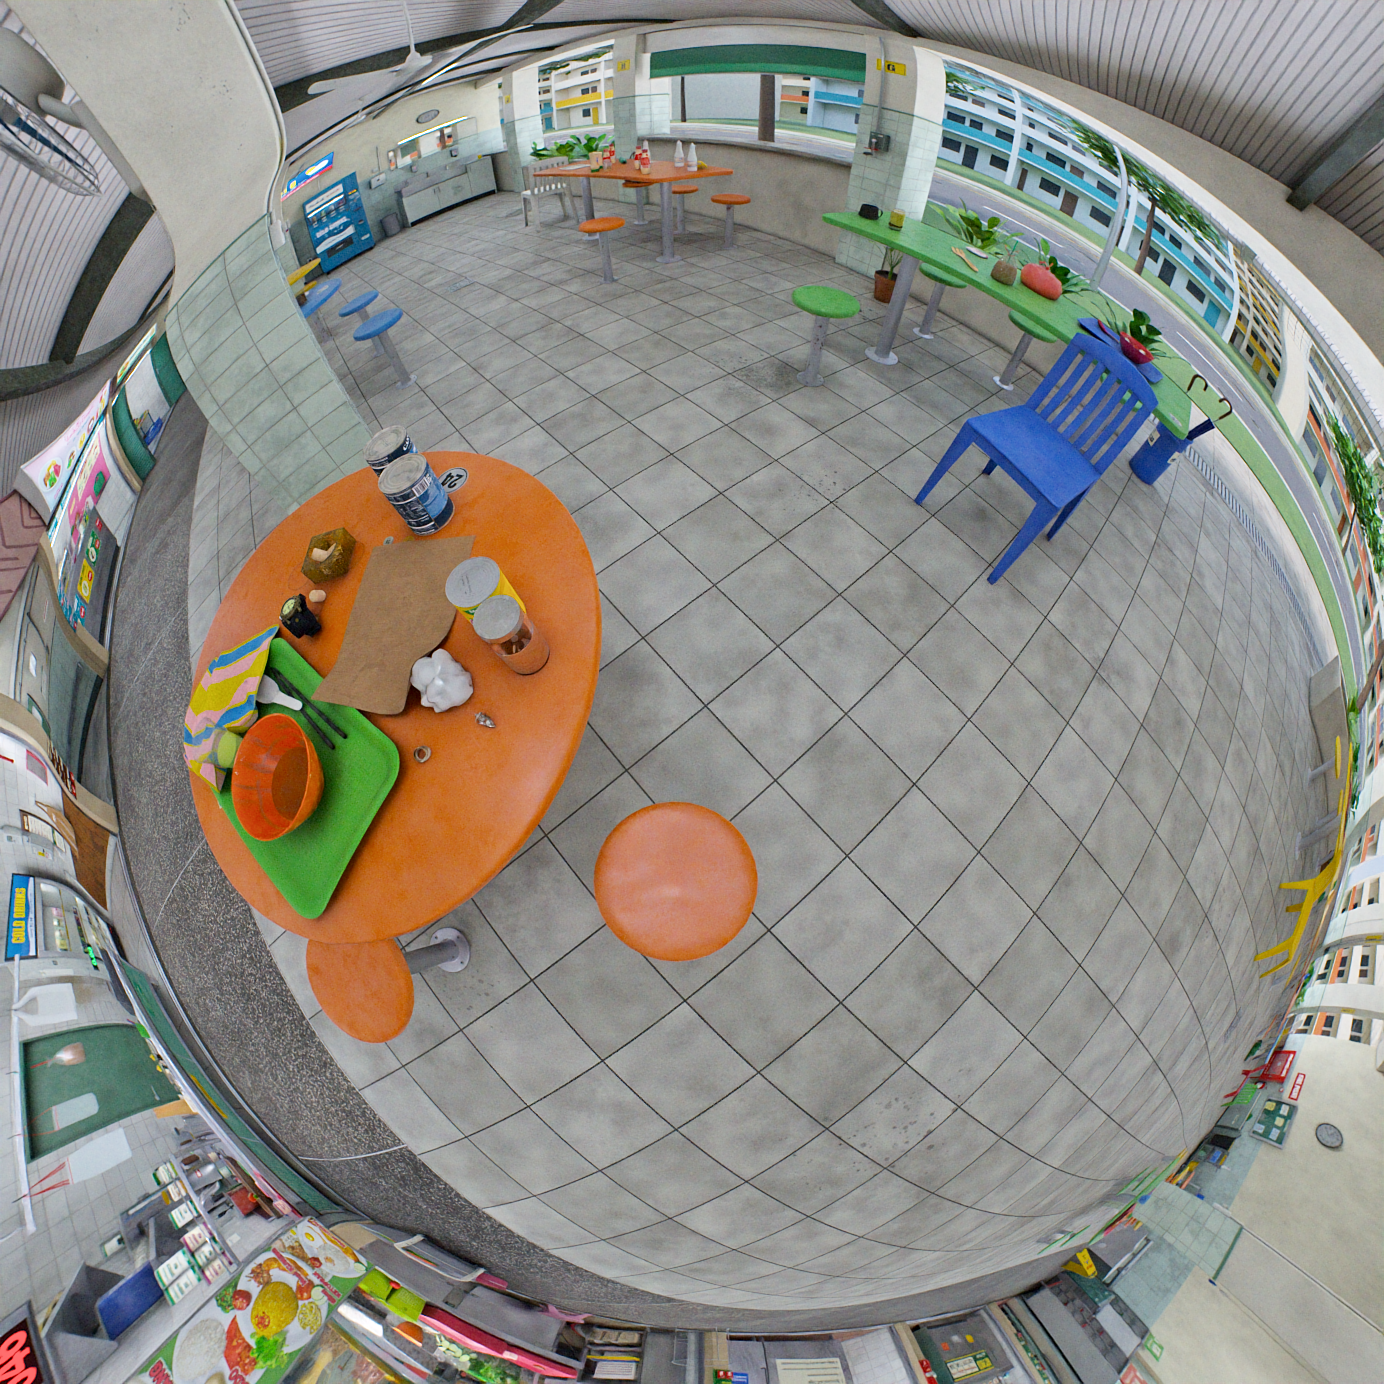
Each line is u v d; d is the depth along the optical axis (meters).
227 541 1.651
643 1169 0.828
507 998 1.029
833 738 1.332
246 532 1.664
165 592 1.546
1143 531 1.734
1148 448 1.746
